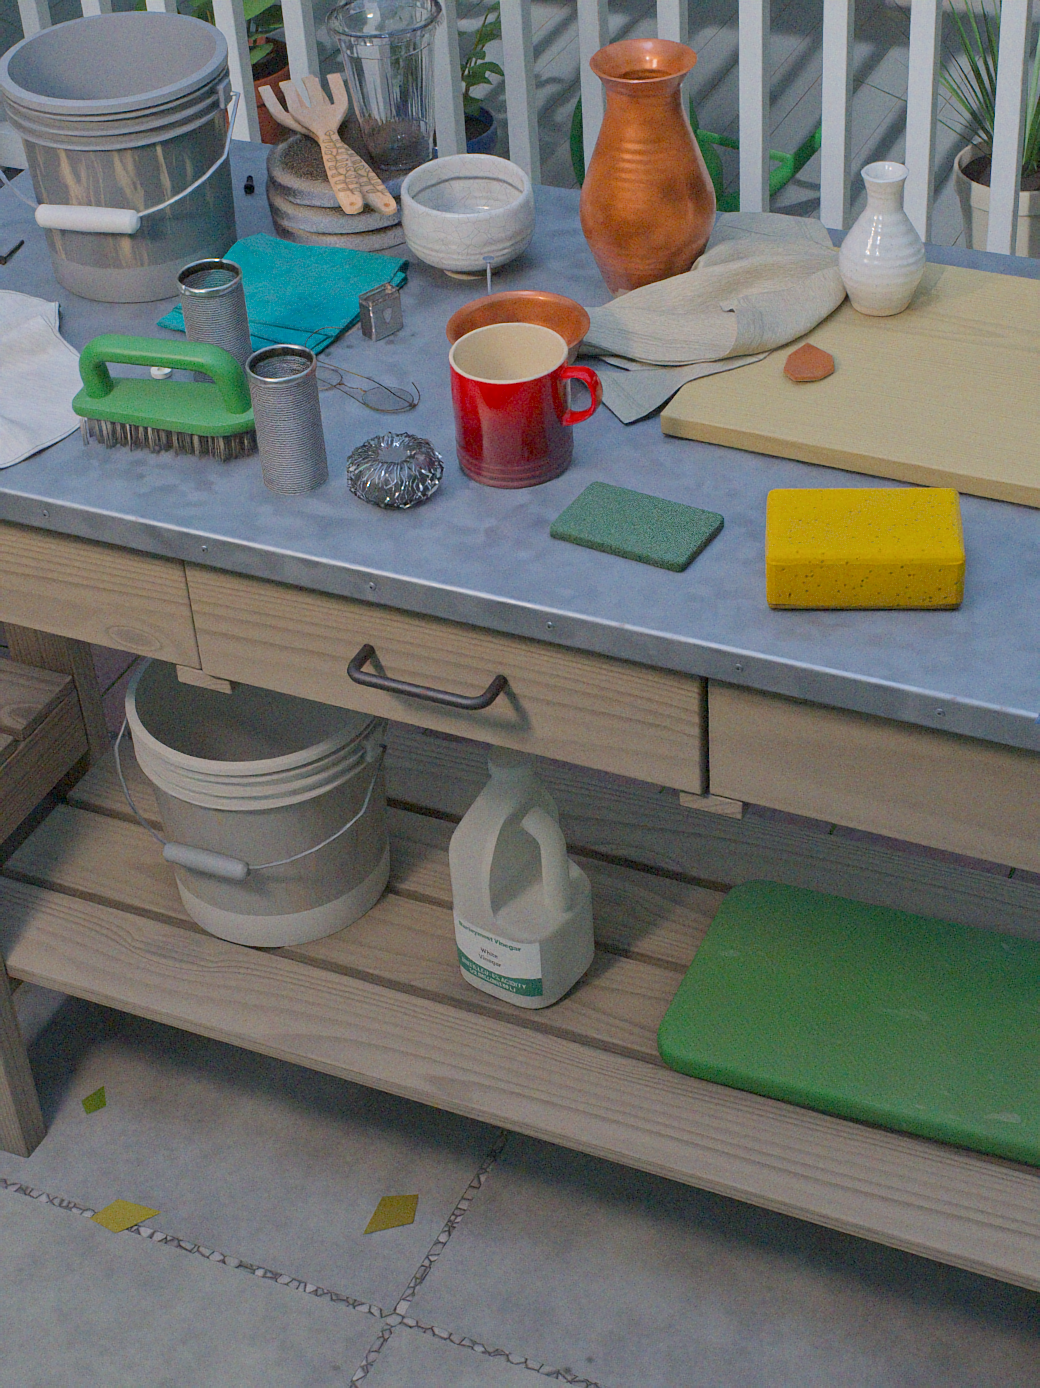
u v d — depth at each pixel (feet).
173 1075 8.424
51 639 9.139
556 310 6.431
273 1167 8.066
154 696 7.739
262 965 7.698
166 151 6.625
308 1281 7.686
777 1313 7.473
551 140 14.073
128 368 6.590
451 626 5.878
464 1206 7.889
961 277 6.567
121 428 6.241
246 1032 7.470
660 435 6.151
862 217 6.316
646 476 6.006
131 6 16.074
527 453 5.938
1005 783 5.452
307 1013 7.518
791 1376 7.290
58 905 7.982
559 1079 7.234
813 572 5.446
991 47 11.582
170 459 6.211
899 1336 7.378
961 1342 7.346
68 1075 8.456
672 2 11.262
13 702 9.084
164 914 7.928
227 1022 7.509
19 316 6.707
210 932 7.826
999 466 5.818
